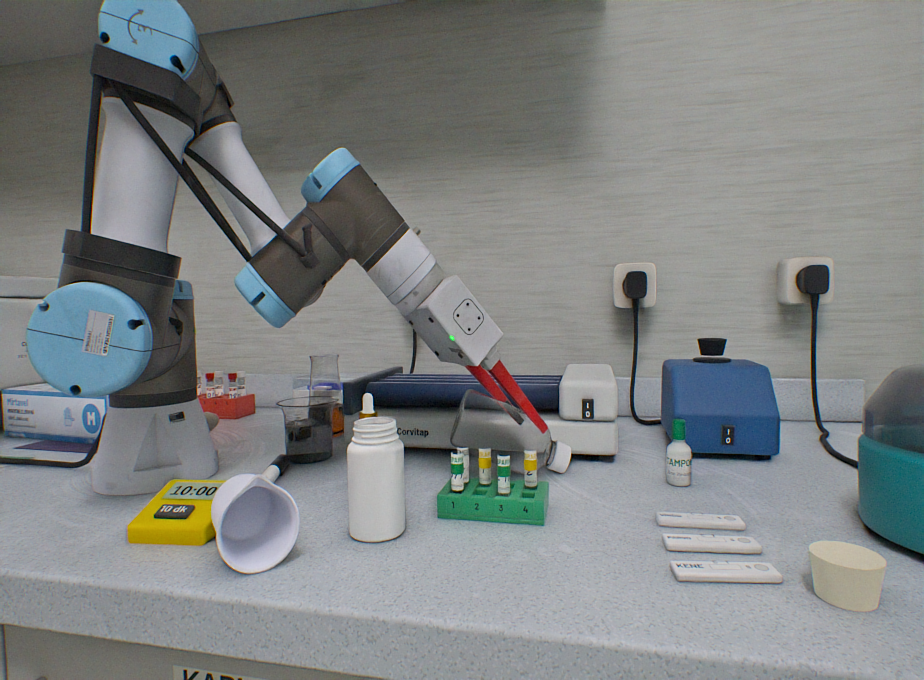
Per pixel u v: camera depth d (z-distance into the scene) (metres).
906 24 0.808
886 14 0.814
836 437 0.741
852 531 0.438
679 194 0.894
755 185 0.867
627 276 0.850
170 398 0.591
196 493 0.473
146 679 0.412
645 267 0.869
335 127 1.026
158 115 0.472
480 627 0.318
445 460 0.667
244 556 0.403
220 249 1.097
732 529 0.443
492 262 0.972
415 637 0.327
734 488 0.545
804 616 0.321
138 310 0.466
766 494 0.526
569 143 0.929
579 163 0.927
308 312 1.060
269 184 1.064
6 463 0.683
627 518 0.474
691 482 0.566
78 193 1.170
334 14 1.013
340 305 1.044
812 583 0.358
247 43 1.058
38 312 0.438
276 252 0.499
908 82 0.812
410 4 0.979
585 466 0.630
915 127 0.813
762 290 0.874
